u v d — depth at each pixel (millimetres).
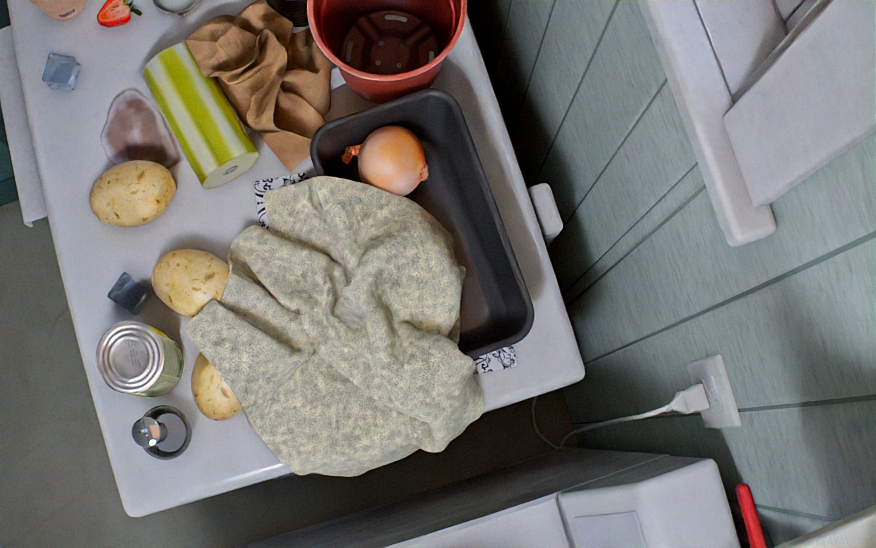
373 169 1148
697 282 982
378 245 1112
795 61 590
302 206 1208
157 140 1227
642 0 769
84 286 1205
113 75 1237
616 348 1439
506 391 1194
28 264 2066
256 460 1182
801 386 783
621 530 1002
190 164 1177
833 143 575
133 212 1159
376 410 1186
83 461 2018
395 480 2019
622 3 937
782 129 642
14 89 1253
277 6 1182
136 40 1243
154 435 1065
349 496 2015
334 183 1129
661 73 896
